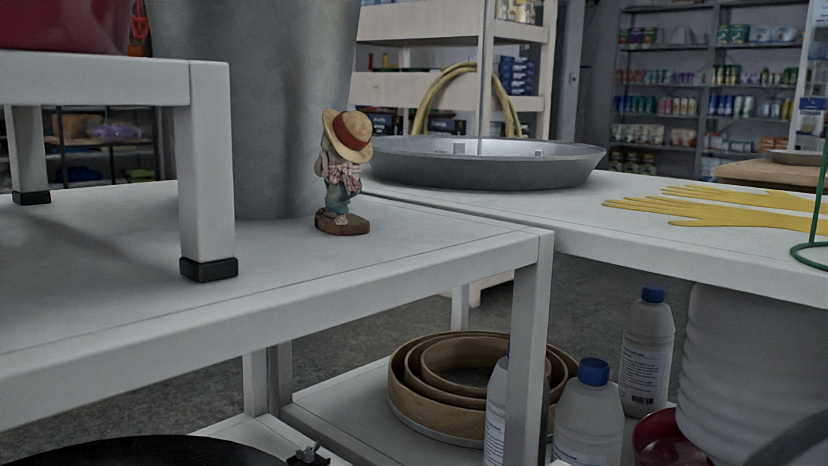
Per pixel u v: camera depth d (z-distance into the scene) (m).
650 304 0.929
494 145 1.079
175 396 2.238
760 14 7.169
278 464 0.699
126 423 2.052
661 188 0.846
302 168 0.576
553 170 0.781
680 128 7.944
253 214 0.571
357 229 0.523
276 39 0.526
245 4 0.511
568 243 0.580
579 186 0.843
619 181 0.904
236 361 2.537
